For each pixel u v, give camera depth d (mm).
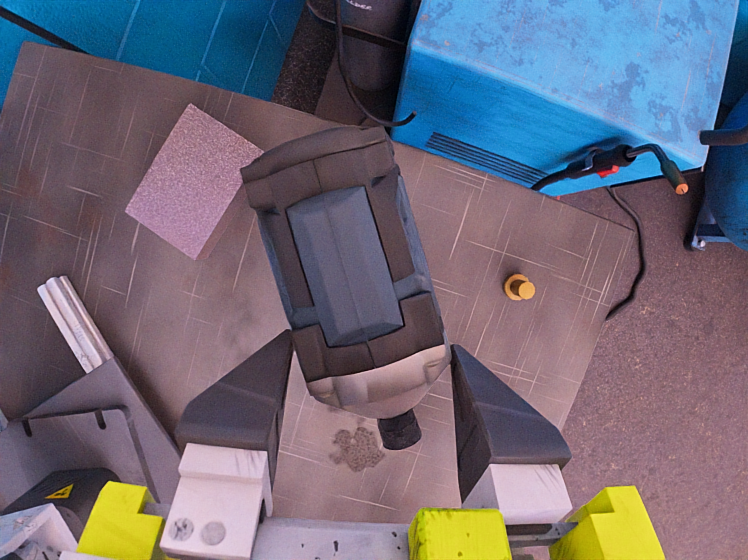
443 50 494
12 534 214
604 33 491
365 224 133
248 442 106
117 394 312
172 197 297
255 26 847
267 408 118
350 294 134
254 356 142
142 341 335
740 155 776
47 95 311
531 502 106
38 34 285
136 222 324
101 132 316
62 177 319
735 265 1193
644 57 494
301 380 339
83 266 327
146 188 296
